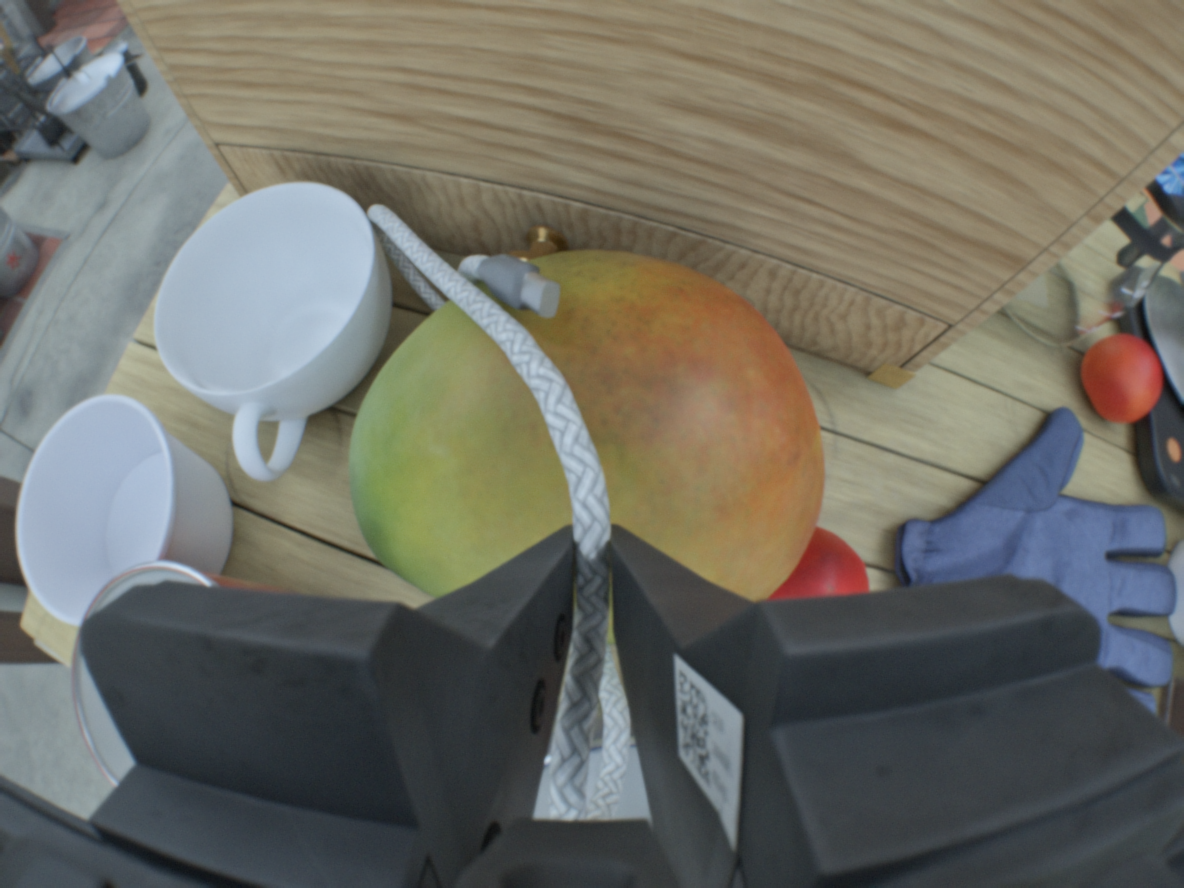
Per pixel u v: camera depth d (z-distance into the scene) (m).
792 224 0.182
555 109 0.164
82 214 1.178
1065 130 0.103
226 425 0.235
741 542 0.131
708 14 0.117
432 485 0.133
